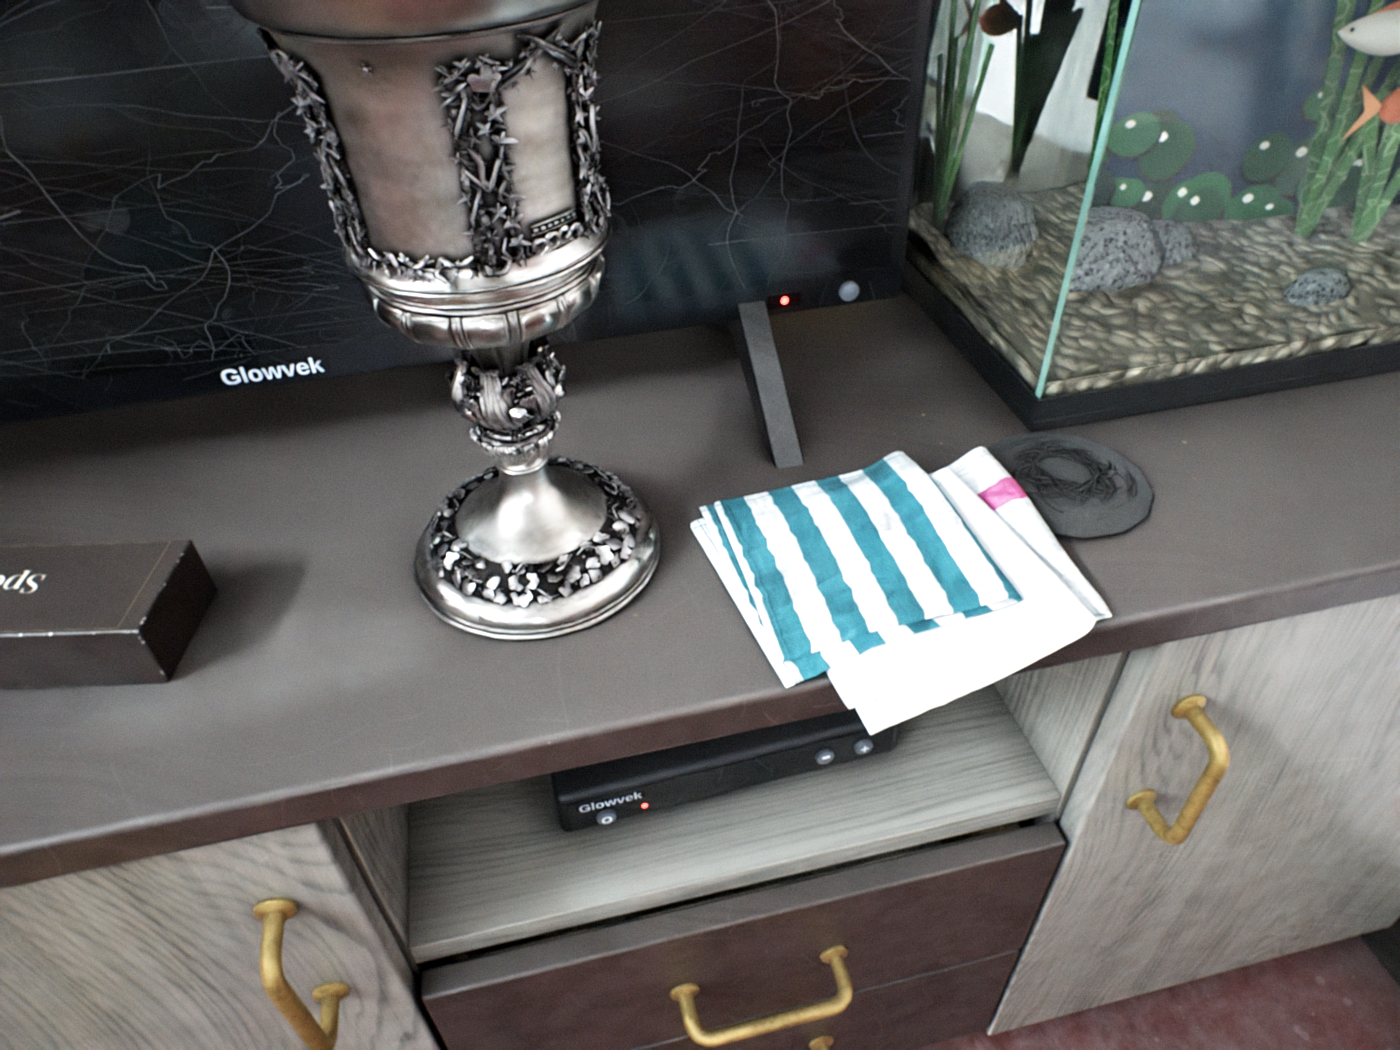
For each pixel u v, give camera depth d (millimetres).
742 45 455
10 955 414
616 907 548
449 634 437
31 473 544
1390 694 554
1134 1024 860
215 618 450
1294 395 563
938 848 585
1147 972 775
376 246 328
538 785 603
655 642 430
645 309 535
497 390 392
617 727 396
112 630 397
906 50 475
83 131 416
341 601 456
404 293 331
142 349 484
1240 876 685
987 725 628
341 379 611
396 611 450
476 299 337
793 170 502
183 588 432
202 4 396
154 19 396
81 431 575
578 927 680
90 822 368
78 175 426
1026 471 499
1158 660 472
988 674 411
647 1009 600
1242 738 547
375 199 315
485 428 416
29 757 392
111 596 412
